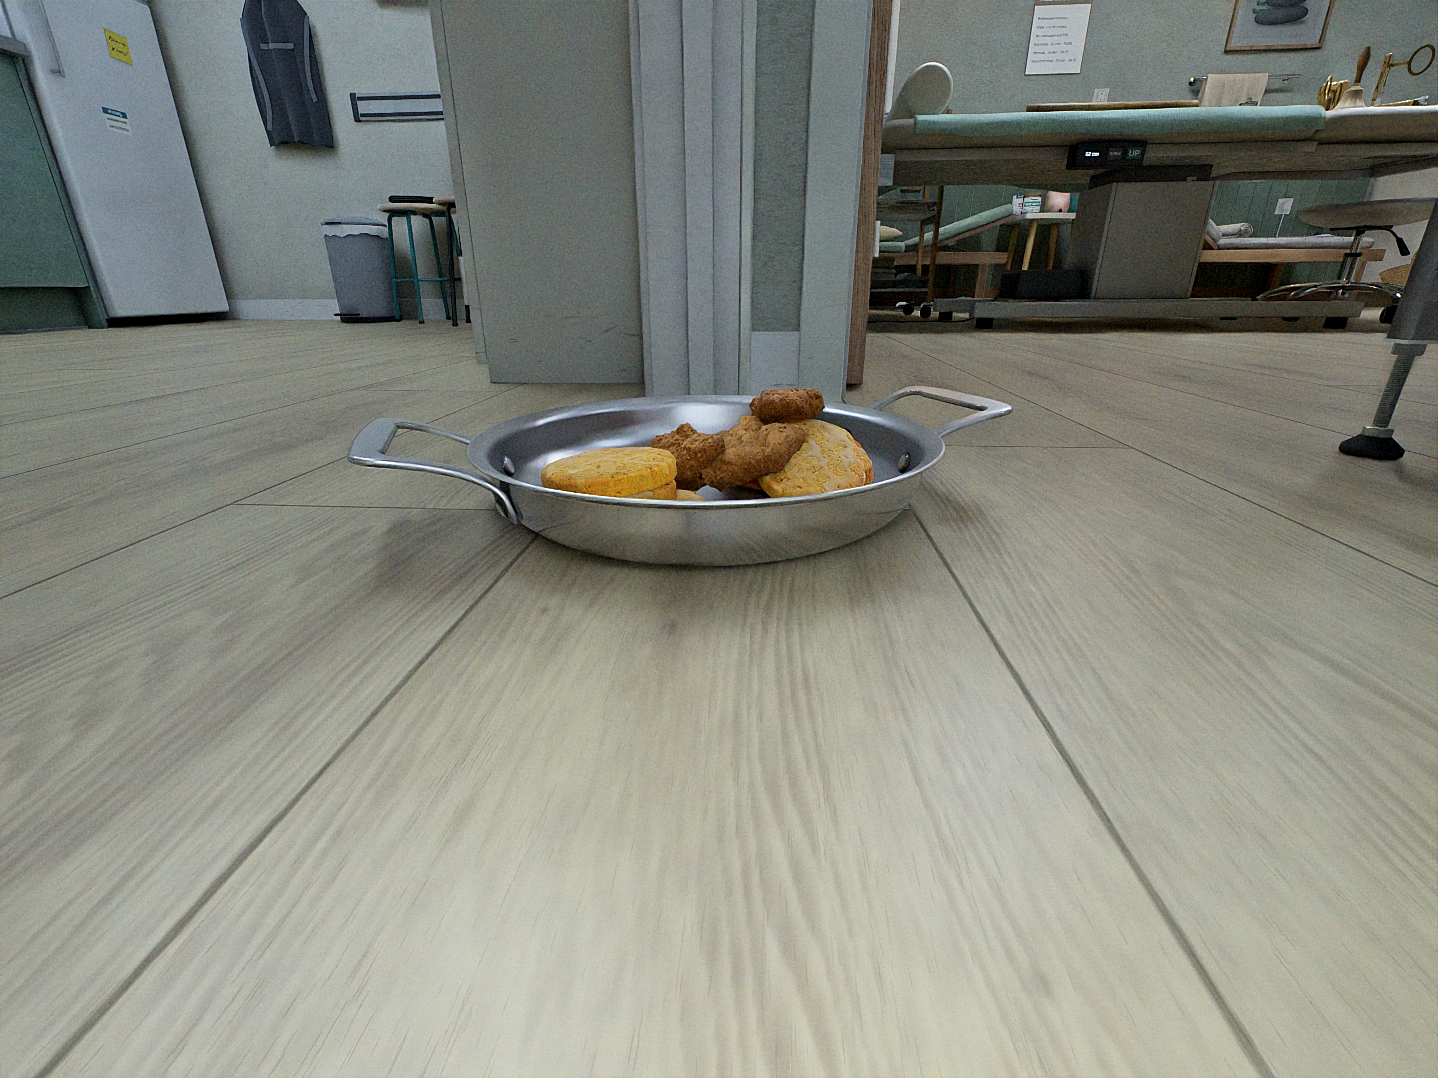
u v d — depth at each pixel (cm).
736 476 44.3
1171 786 20.6
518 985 14.9
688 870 17.8
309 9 263.4
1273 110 188.0
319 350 161.0
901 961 15.4
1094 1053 13.5
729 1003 14.5
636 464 40.0
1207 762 21.6
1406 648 28.3
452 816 19.6
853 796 20.3
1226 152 199.2
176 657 28.1
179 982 15.0
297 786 20.8
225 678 26.6
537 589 34.2
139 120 256.4
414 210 282.1
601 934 16.0
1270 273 396.5
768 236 81.7
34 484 52.9
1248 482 51.6
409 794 20.5
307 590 34.2
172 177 271.1
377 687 25.9
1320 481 51.8
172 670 27.2
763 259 82.7
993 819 19.4
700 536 33.0
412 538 41.2
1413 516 44.0
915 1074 13.2
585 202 95.5
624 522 33.2
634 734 23.1
